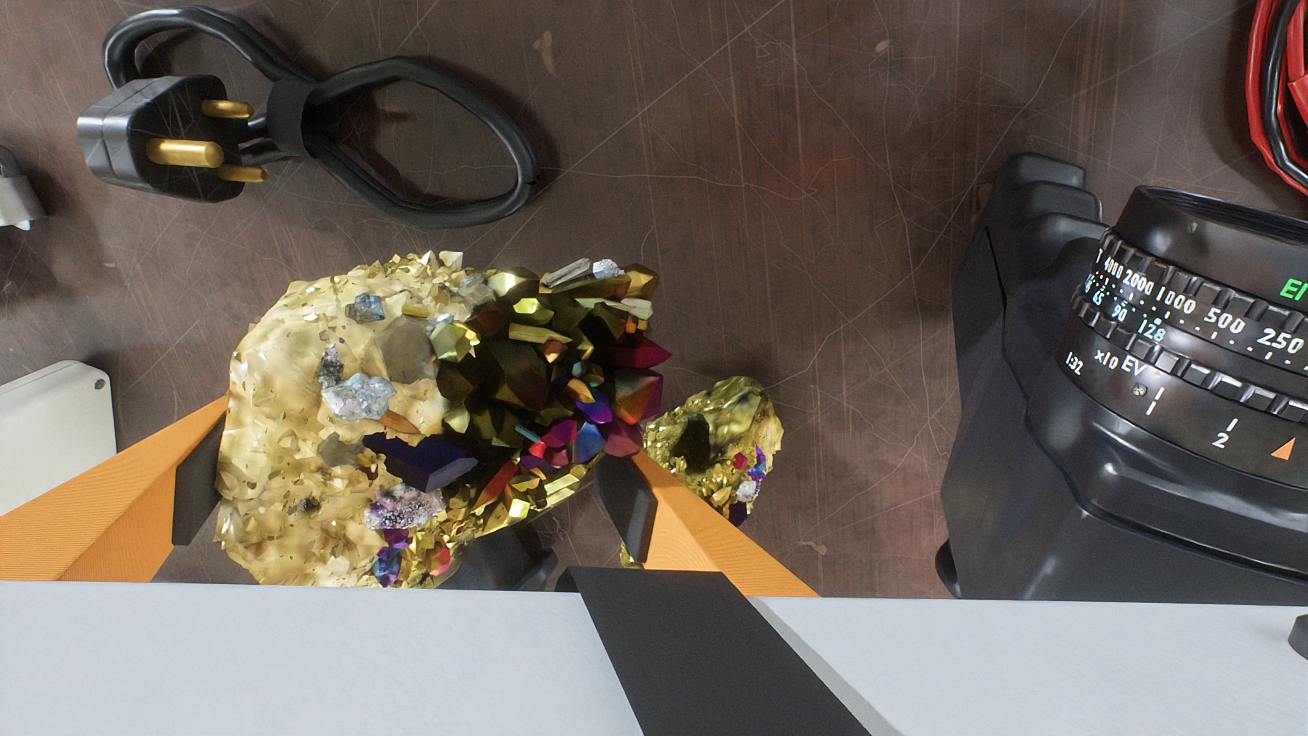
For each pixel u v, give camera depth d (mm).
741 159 225
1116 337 98
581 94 227
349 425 98
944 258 224
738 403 235
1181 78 192
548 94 229
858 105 212
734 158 225
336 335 97
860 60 206
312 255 272
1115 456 97
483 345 102
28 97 270
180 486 91
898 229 224
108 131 199
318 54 239
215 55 247
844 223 226
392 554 107
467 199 250
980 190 214
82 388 307
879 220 224
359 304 97
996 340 163
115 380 321
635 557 113
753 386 240
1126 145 201
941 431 249
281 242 273
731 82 216
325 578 108
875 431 254
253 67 246
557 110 231
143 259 290
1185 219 91
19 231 297
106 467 85
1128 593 100
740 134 222
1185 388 92
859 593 284
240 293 287
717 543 97
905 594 280
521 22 222
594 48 220
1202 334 90
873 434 255
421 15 227
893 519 267
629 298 114
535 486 112
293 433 98
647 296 116
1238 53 188
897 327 237
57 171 281
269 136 256
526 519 304
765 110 217
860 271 232
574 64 224
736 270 240
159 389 318
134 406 326
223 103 219
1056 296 151
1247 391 88
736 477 240
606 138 231
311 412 98
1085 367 104
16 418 283
